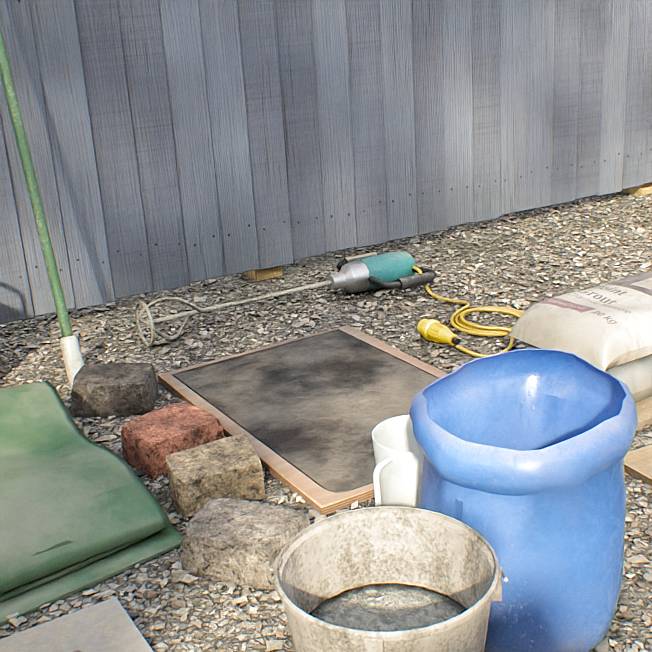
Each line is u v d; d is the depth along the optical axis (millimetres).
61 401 2023
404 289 3032
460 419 1513
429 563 1315
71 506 1700
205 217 2977
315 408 2185
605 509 1311
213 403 2245
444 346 2536
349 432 2061
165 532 1758
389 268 2987
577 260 3210
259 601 1558
